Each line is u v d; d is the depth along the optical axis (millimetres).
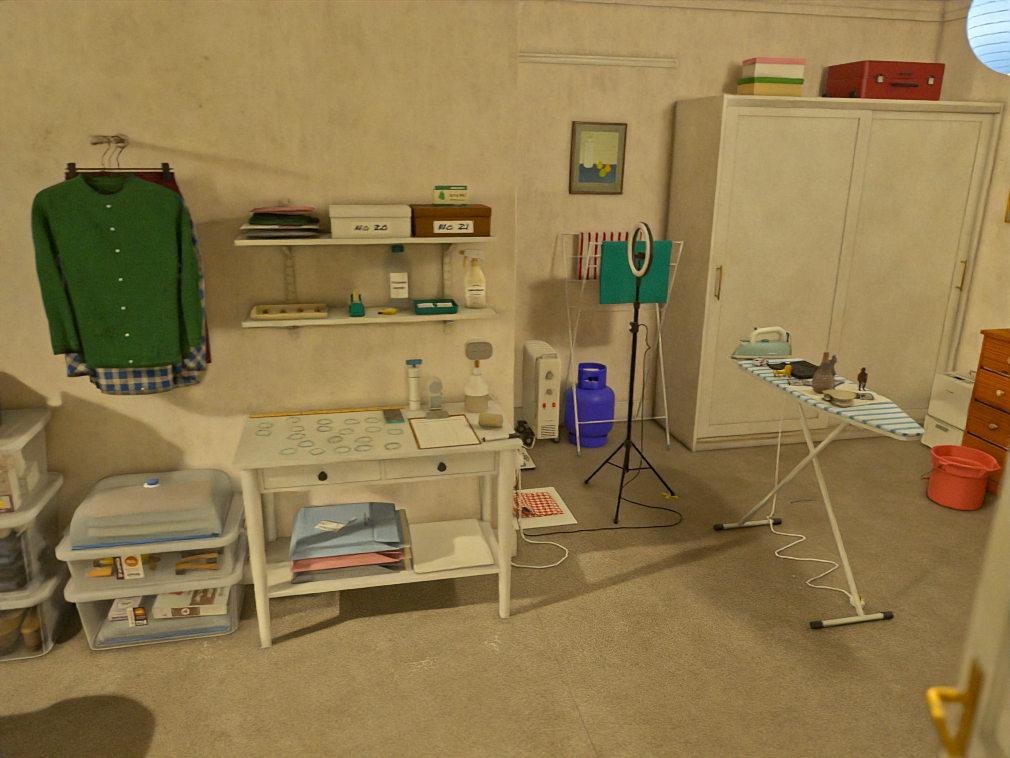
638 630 2878
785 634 2864
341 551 2764
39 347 2725
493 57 2774
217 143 2657
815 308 4504
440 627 2881
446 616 2949
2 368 2718
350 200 2811
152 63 2543
